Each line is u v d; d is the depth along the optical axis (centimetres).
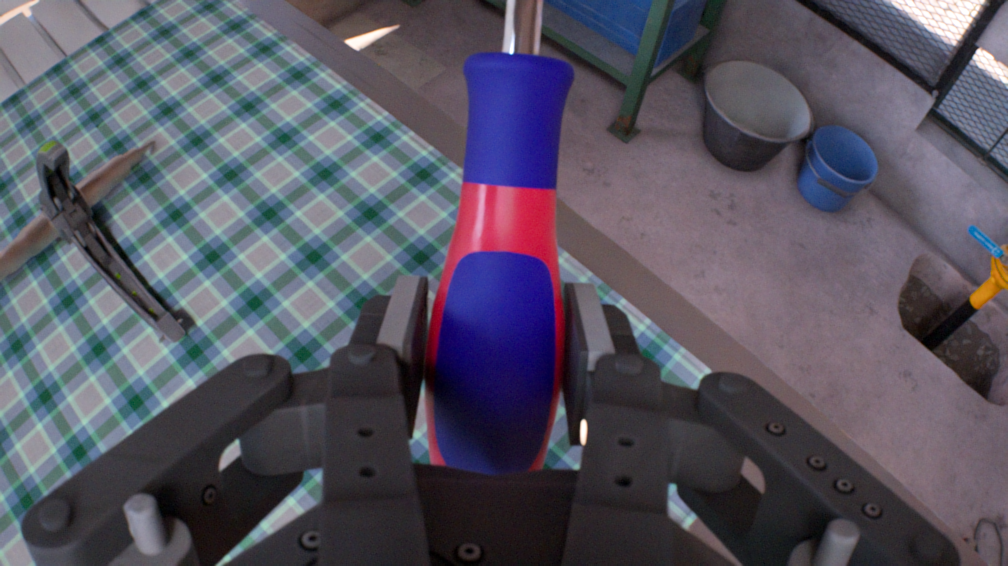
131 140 58.9
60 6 69.3
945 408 156.0
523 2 14.3
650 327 53.7
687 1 161.1
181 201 55.9
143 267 52.4
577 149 184.8
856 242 179.1
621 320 15.6
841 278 172.4
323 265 53.9
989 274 172.4
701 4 170.2
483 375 14.8
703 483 12.4
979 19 130.1
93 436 45.2
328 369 13.1
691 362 52.5
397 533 7.6
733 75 184.4
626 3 166.3
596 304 15.4
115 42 65.8
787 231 178.2
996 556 136.8
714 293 166.2
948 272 180.2
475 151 14.7
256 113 61.3
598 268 56.1
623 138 187.7
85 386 47.0
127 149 58.3
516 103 14.2
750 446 10.9
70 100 61.1
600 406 10.6
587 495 8.7
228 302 51.6
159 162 57.8
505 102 14.2
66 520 7.9
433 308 15.7
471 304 14.8
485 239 14.7
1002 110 218.9
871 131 175.8
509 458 15.4
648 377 12.4
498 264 14.6
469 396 15.0
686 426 12.1
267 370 11.9
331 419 9.9
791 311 165.8
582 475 9.1
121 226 54.1
